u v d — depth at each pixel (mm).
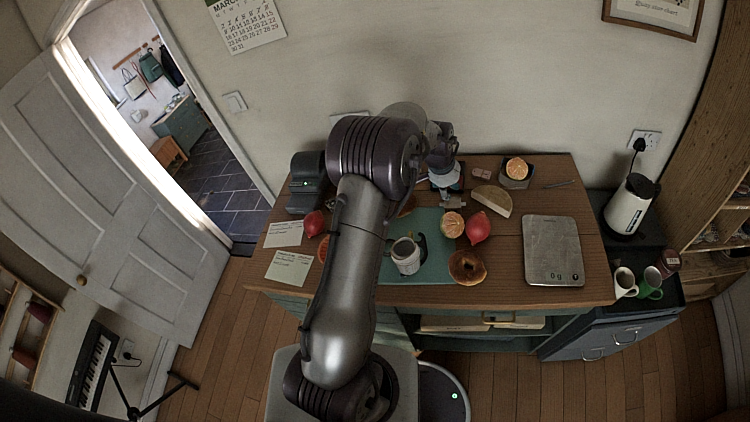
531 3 539
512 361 1257
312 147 1107
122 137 1258
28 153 680
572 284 593
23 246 670
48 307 850
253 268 890
